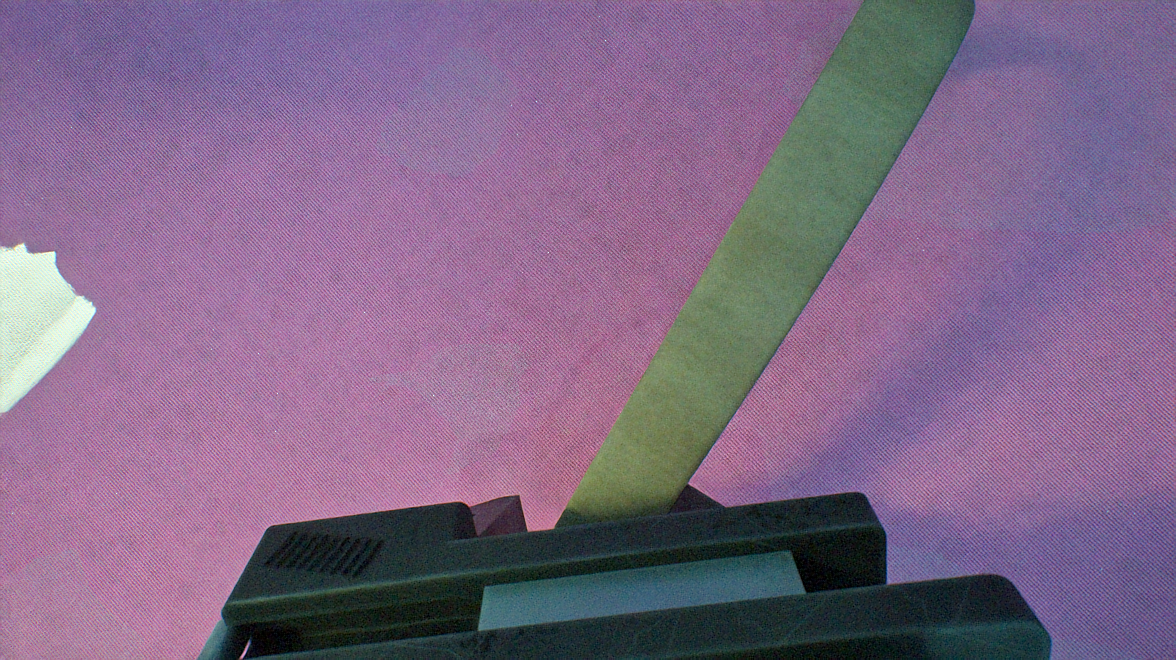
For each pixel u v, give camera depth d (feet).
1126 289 0.590
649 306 0.617
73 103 0.663
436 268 0.632
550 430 0.618
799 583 0.316
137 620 0.635
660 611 0.303
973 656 0.281
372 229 0.638
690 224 0.618
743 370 0.448
